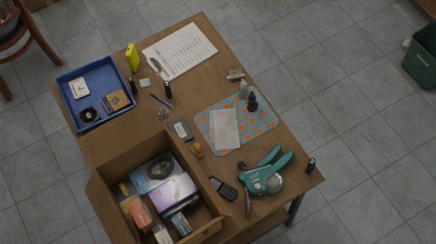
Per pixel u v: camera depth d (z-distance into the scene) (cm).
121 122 170.2
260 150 196.9
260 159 195.1
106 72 215.0
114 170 183.8
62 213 262.2
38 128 286.1
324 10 322.6
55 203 264.8
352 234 254.1
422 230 254.3
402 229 254.8
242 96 205.0
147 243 180.0
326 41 311.1
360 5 324.1
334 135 280.6
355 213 259.3
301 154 195.7
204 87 211.0
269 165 189.7
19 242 255.3
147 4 327.7
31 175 272.6
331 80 297.6
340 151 275.9
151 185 187.4
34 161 276.5
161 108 206.6
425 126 282.1
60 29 319.4
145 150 185.2
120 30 318.1
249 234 235.2
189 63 216.4
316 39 311.9
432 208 259.7
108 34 316.8
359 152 275.4
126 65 217.0
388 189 265.0
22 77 302.7
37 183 270.3
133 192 189.0
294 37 312.9
